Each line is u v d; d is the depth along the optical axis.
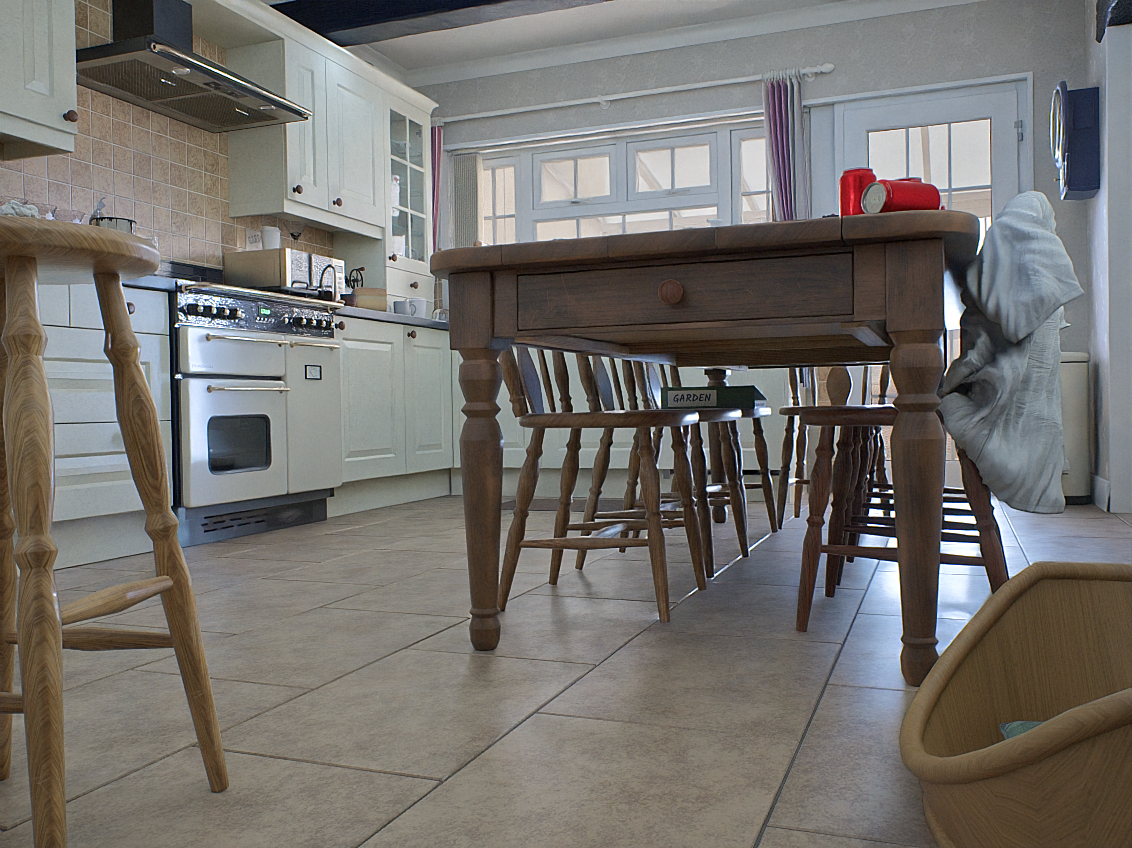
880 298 1.595
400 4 4.379
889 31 4.873
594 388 2.777
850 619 2.100
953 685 1.263
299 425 3.850
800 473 3.897
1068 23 4.588
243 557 3.134
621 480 4.894
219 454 3.852
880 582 2.522
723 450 2.937
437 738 1.388
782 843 1.039
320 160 4.530
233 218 4.447
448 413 5.115
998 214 1.815
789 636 1.956
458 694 1.599
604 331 1.767
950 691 1.255
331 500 4.252
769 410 3.389
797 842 1.041
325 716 1.496
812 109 5.117
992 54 4.707
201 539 3.455
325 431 4.010
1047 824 0.824
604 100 5.324
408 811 1.138
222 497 3.439
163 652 1.911
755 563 2.851
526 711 1.503
